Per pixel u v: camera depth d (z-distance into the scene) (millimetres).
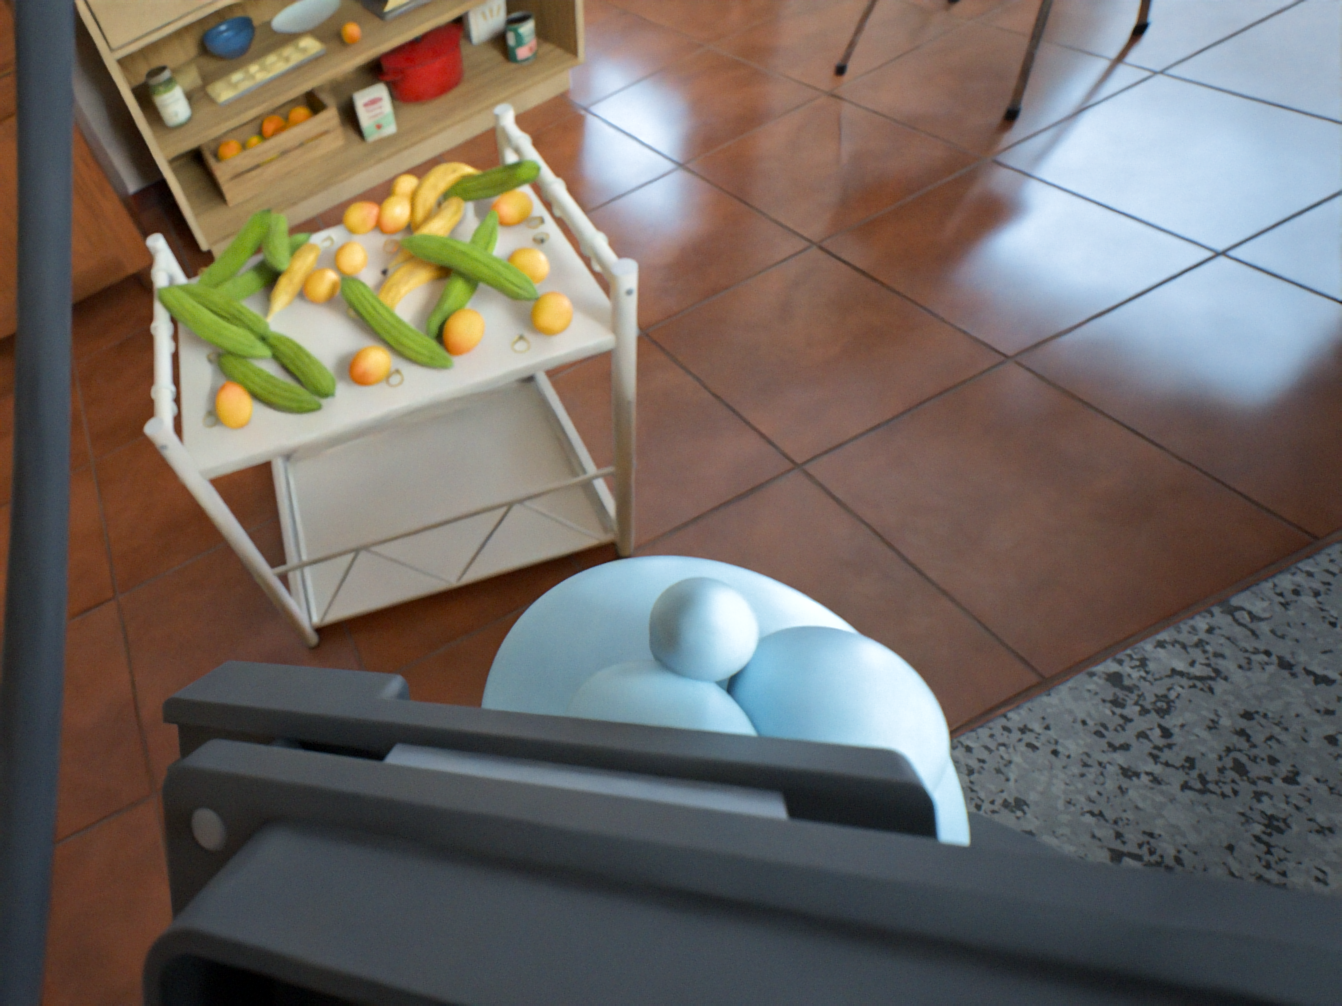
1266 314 1103
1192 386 1071
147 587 1420
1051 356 1163
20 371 71
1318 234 1155
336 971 56
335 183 1969
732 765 75
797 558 1088
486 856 69
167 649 1319
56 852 1149
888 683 88
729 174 1649
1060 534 1004
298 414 894
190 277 2052
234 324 963
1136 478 1018
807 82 1768
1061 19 1637
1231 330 1104
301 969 58
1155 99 1418
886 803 69
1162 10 1560
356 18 1939
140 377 1838
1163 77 1445
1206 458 1007
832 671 90
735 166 1660
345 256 998
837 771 71
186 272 2074
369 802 74
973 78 1605
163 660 1307
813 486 1149
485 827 69
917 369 1218
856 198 1491
